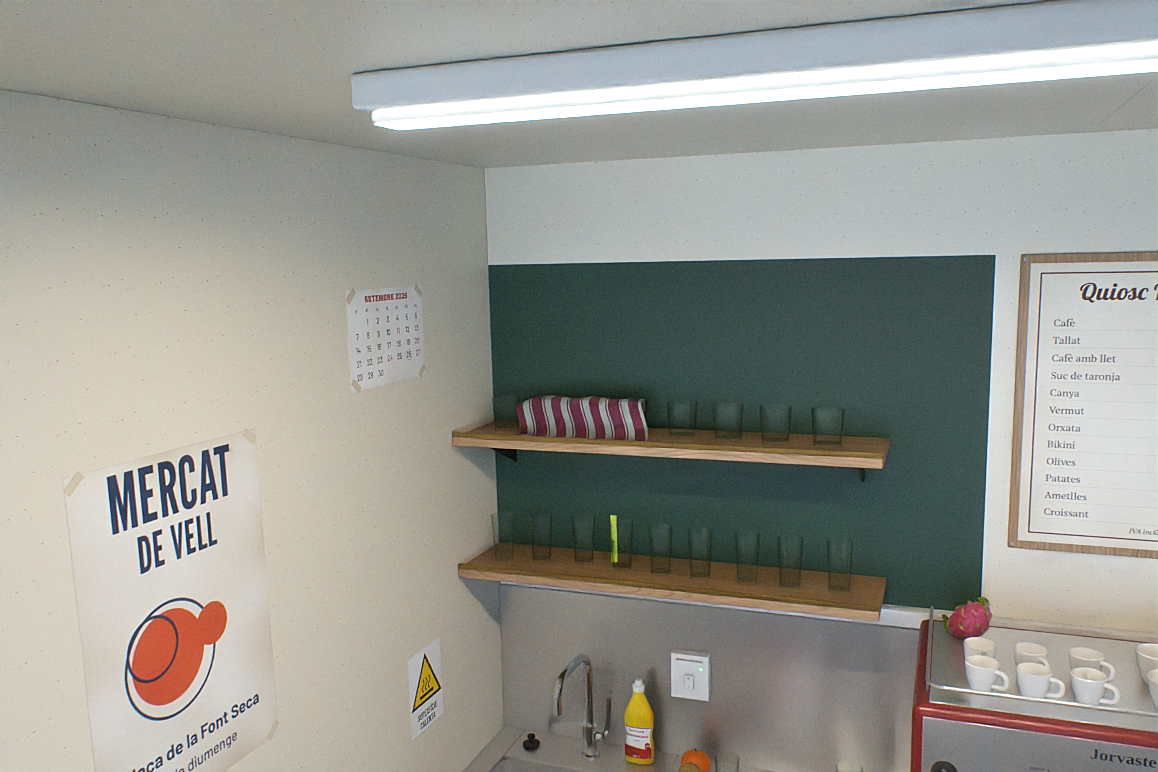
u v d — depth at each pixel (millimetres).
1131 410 2053
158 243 1490
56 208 1319
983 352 2149
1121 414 2061
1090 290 2045
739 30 1006
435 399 2310
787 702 2425
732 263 2316
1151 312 2012
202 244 1577
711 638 2470
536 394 2552
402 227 2146
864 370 2246
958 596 2250
